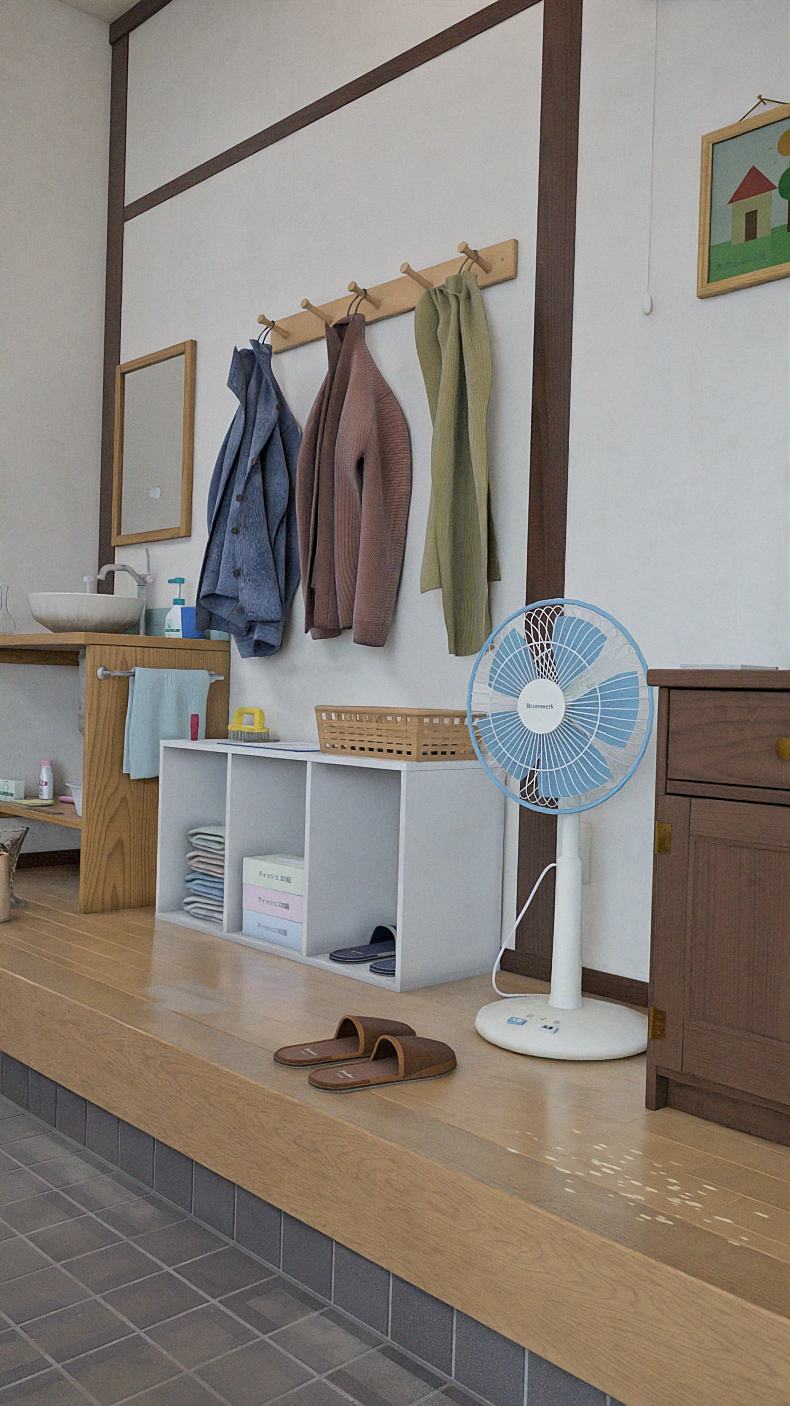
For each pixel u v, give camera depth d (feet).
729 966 4.966
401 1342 4.856
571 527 7.537
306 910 7.902
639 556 7.148
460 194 8.312
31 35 11.370
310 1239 5.301
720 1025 4.989
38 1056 7.137
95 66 11.852
